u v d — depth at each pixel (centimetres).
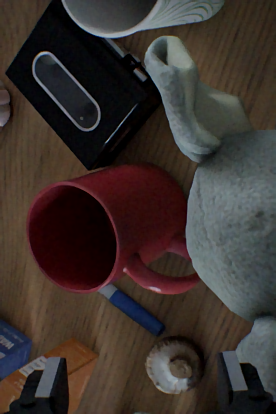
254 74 45.2
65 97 52.3
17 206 60.1
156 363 51.0
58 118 51.5
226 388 22.2
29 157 58.1
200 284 51.2
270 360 26.2
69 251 49.7
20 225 60.4
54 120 51.7
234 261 27.5
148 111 49.3
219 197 28.1
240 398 20.8
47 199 46.9
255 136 29.1
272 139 28.8
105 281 43.7
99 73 48.5
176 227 49.0
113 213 42.6
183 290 44.7
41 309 61.2
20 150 58.5
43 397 21.8
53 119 51.7
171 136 49.9
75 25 48.8
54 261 48.0
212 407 53.0
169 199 48.3
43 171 57.5
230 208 27.5
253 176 27.6
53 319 60.7
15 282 62.4
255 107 45.7
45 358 55.5
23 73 52.5
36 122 56.8
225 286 28.6
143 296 54.4
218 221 28.0
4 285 63.3
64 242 49.7
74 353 57.4
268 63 44.5
